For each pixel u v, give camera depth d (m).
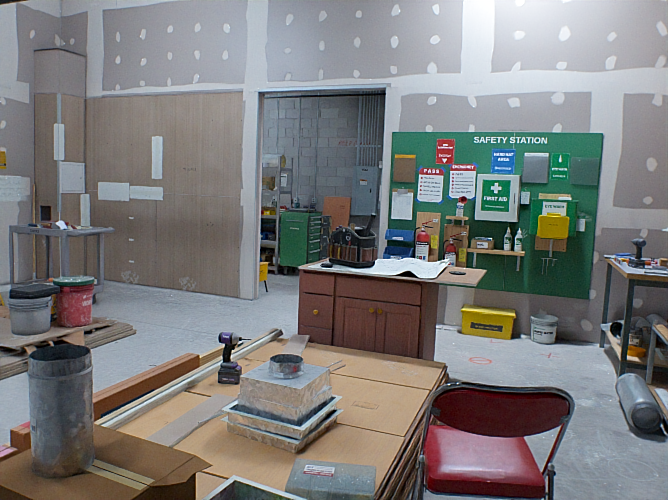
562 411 1.562
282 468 1.972
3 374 3.479
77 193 6.952
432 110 5.323
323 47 5.684
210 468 1.949
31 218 6.824
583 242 4.907
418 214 5.434
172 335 4.689
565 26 4.817
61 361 1.279
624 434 3.023
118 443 1.496
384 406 2.589
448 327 5.306
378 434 2.285
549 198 4.964
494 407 1.534
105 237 7.005
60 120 6.603
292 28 5.796
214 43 6.165
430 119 5.338
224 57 6.131
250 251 6.216
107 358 3.998
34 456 1.307
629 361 3.710
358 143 10.754
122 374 3.680
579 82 4.815
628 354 3.813
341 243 3.732
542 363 4.304
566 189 4.922
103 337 4.372
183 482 1.319
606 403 3.487
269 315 5.578
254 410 2.209
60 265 6.783
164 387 2.588
